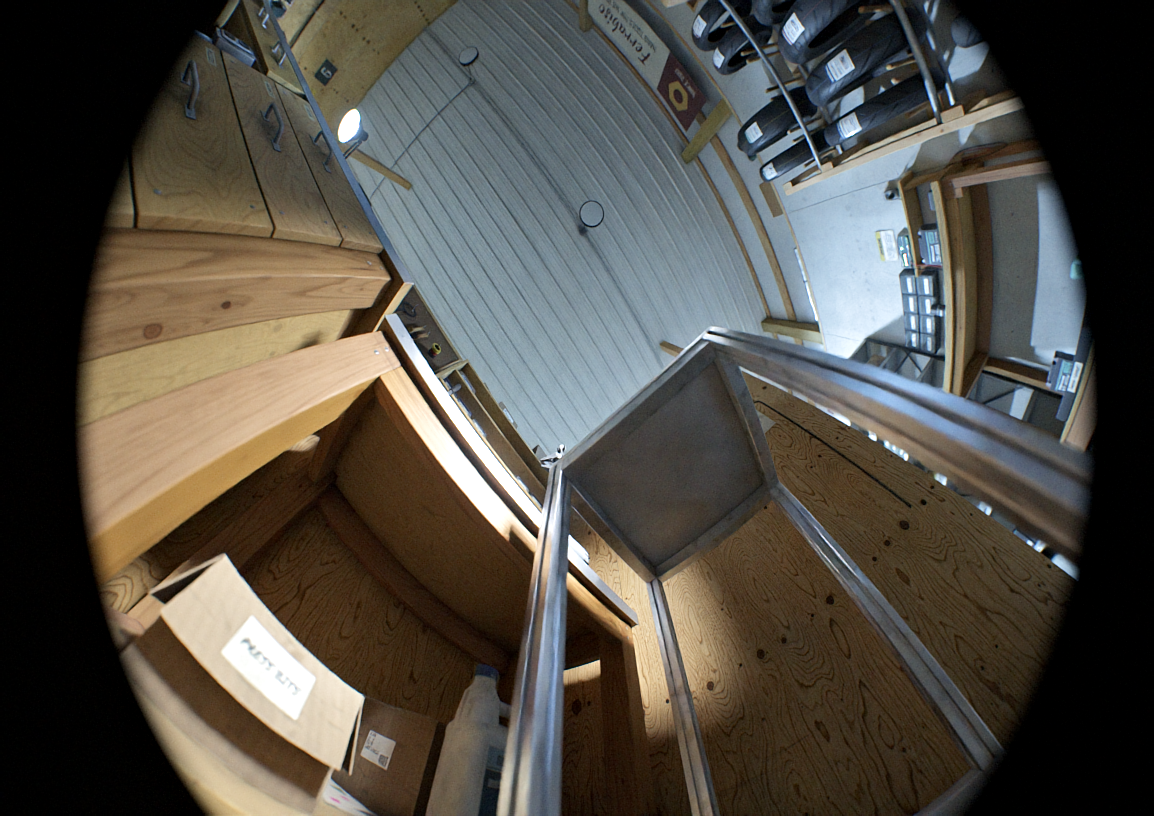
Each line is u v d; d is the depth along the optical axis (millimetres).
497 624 737
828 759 188
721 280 3010
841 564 324
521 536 535
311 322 317
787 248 2056
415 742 227
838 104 638
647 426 556
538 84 2146
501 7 1590
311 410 235
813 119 797
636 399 525
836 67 344
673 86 1685
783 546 663
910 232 601
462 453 504
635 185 2652
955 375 513
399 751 209
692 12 877
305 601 350
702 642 628
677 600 805
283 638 121
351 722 131
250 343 198
